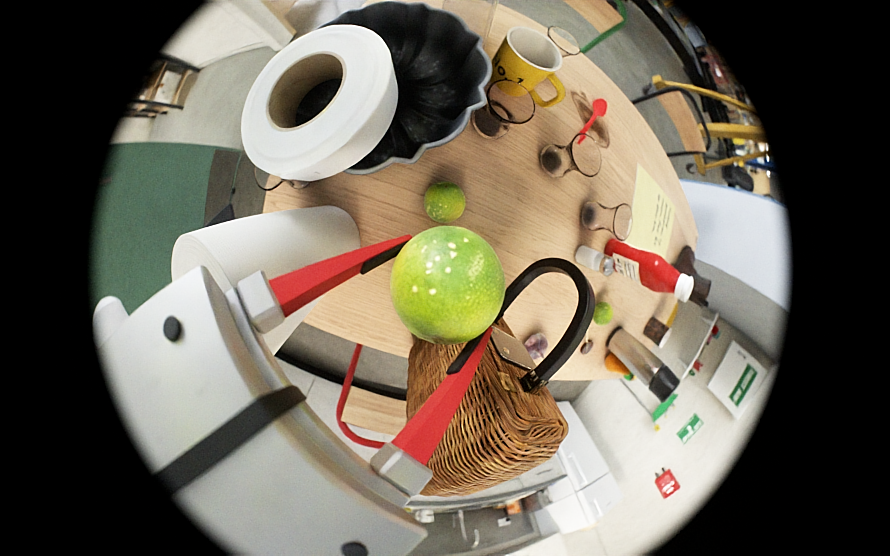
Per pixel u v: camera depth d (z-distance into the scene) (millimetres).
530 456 104
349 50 89
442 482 112
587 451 1017
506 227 303
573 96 228
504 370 163
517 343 239
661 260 197
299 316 134
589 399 1635
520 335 376
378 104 112
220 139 639
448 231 82
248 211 866
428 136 243
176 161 262
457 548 470
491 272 76
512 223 301
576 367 447
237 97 555
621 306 395
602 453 1059
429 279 71
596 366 467
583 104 233
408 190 273
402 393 1416
